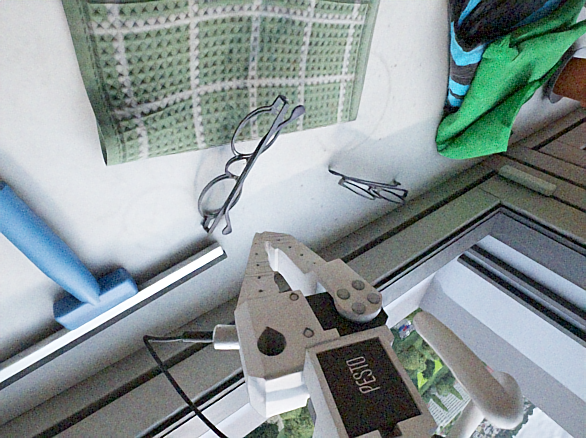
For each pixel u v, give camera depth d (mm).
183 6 207
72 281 242
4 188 194
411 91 377
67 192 229
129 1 191
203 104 248
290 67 272
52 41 184
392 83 353
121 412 306
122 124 210
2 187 195
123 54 202
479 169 565
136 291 284
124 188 250
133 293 283
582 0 345
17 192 212
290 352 133
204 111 251
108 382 327
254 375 129
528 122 606
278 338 144
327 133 338
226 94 253
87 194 237
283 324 144
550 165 561
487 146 406
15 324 258
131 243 278
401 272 419
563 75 546
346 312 147
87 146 221
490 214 494
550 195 506
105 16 188
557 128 656
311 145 334
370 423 99
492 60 332
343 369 113
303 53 271
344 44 288
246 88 260
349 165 384
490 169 563
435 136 455
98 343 315
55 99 198
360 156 387
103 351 323
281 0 238
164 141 238
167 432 305
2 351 264
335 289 156
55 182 222
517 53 324
